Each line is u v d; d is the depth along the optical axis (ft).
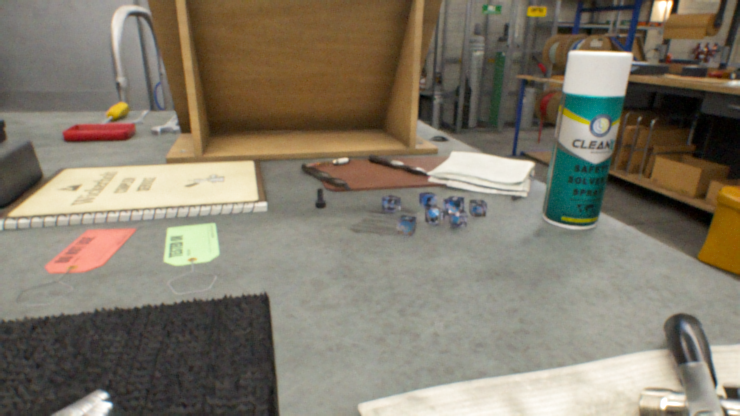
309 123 3.093
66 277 1.282
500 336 1.076
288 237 1.572
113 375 0.899
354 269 1.368
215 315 1.095
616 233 1.678
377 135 3.046
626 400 0.879
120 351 0.969
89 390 0.862
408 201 1.950
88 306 1.150
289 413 0.841
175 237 1.545
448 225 1.710
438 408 0.846
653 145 11.739
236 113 2.900
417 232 1.641
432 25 2.658
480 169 2.246
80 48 9.486
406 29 2.606
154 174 2.127
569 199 1.669
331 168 2.357
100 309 1.139
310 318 1.125
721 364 0.984
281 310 1.155
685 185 10.328
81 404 0.761
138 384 0.874
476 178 2.152
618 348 1.045
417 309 1.175
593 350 1.036
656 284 1.328
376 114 3.148
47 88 9.590
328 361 0.978
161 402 0.837
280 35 2.518
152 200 1.799
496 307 1.193
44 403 0.827
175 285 1.256
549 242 1.588
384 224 1.703
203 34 2.424
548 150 16.144
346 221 1.721
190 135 2.899
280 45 2.568
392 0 2.480
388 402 0.857
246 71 2.662
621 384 0.919
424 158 2.602
